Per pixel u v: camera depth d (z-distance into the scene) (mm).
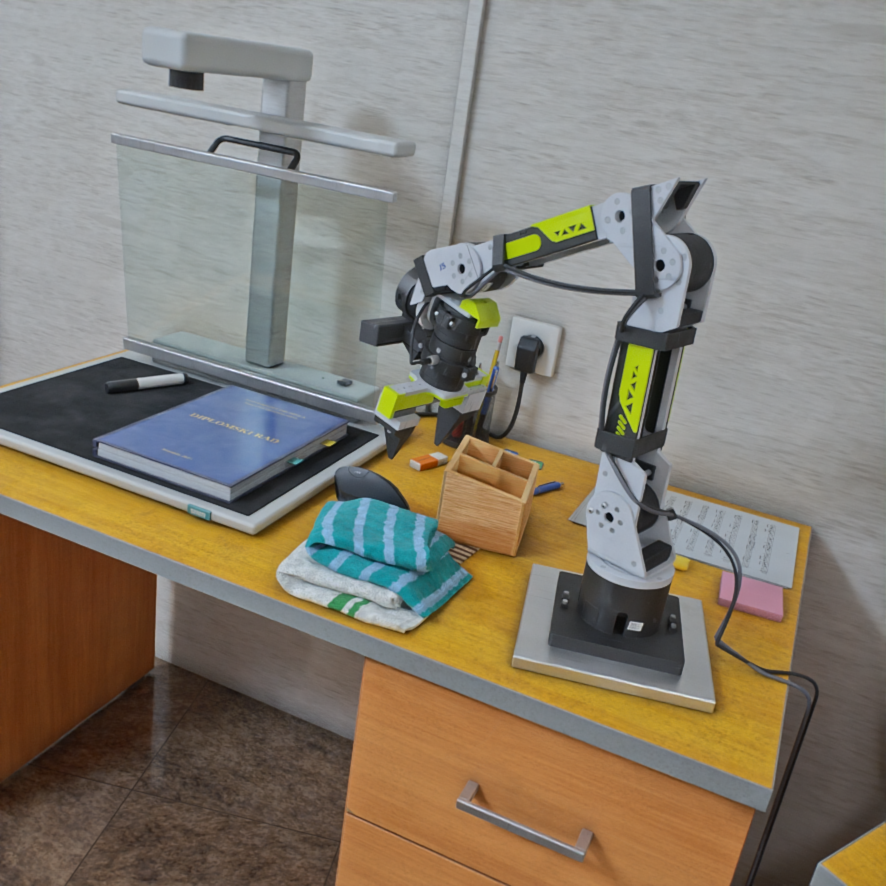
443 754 1010
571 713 913
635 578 977
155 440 1246
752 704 971
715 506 1431
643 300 895
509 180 1466
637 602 981
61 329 1926
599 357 1493
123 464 1216
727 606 1152
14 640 1616
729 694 981
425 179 1520
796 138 1291
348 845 1107
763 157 1314
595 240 931
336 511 1093
